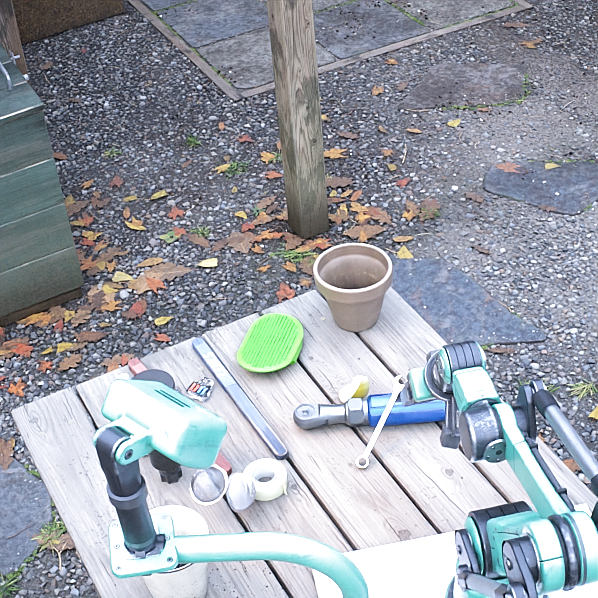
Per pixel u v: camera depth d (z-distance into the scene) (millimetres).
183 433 902
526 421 1055
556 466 1427
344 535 1387
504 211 3232
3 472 2589
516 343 2801
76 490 1459
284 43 2791
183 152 3598
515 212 3225
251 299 3016
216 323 2949
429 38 4070
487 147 3490
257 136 3645
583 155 3424
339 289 1579
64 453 1512
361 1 4347
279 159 3515
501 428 1050
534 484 966
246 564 1349
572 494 1389
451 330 2849
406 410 1479
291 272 3093
